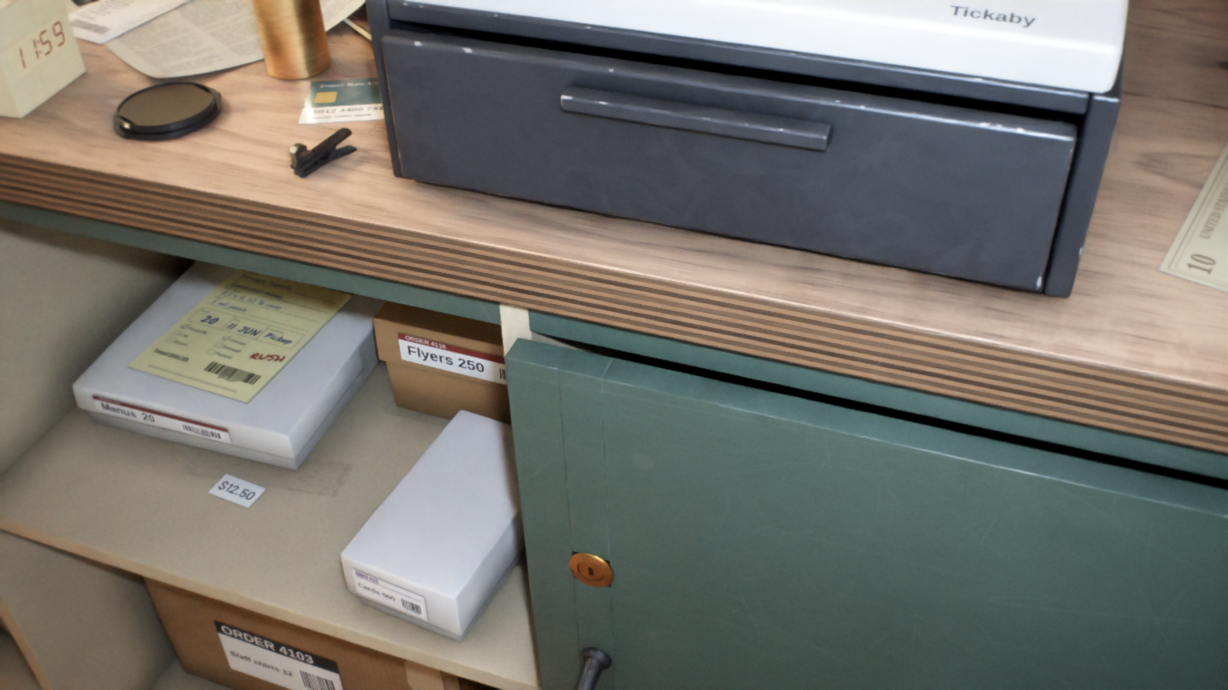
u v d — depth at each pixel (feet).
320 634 3.856
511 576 3.113
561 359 2.018
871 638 2.136
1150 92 2.237
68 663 3.904
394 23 1.839
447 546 2.942
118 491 3.393
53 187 2.181
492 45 1.753
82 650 3.960
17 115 2.270
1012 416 1.808
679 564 2.199
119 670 4.172
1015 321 1.694
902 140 1.588
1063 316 1.700
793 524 2.026
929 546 1.944
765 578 2.138
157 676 4.397
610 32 1.697
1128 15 2.517
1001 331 1.676
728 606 2.224
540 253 1.859
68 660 3.901
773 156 1.673
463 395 3.504
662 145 1.727
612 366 2.000
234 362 3.582
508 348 2.107
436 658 2.926
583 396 2.017
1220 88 2.245
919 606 2.040
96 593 3.974
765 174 1.696
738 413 1.914
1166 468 3.119
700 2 1.630
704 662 2.359
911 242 1.678
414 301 2.120
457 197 1.997
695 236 1.885
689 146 1.712
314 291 3.860
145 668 4.316
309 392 3.469
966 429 3.259
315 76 2.377
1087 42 1.482
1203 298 1.725
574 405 2.038
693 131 1.694
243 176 2.072
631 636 2.393
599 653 2.454
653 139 1.727
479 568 2.899
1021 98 1.541
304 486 3.392
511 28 1.750
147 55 2.475
